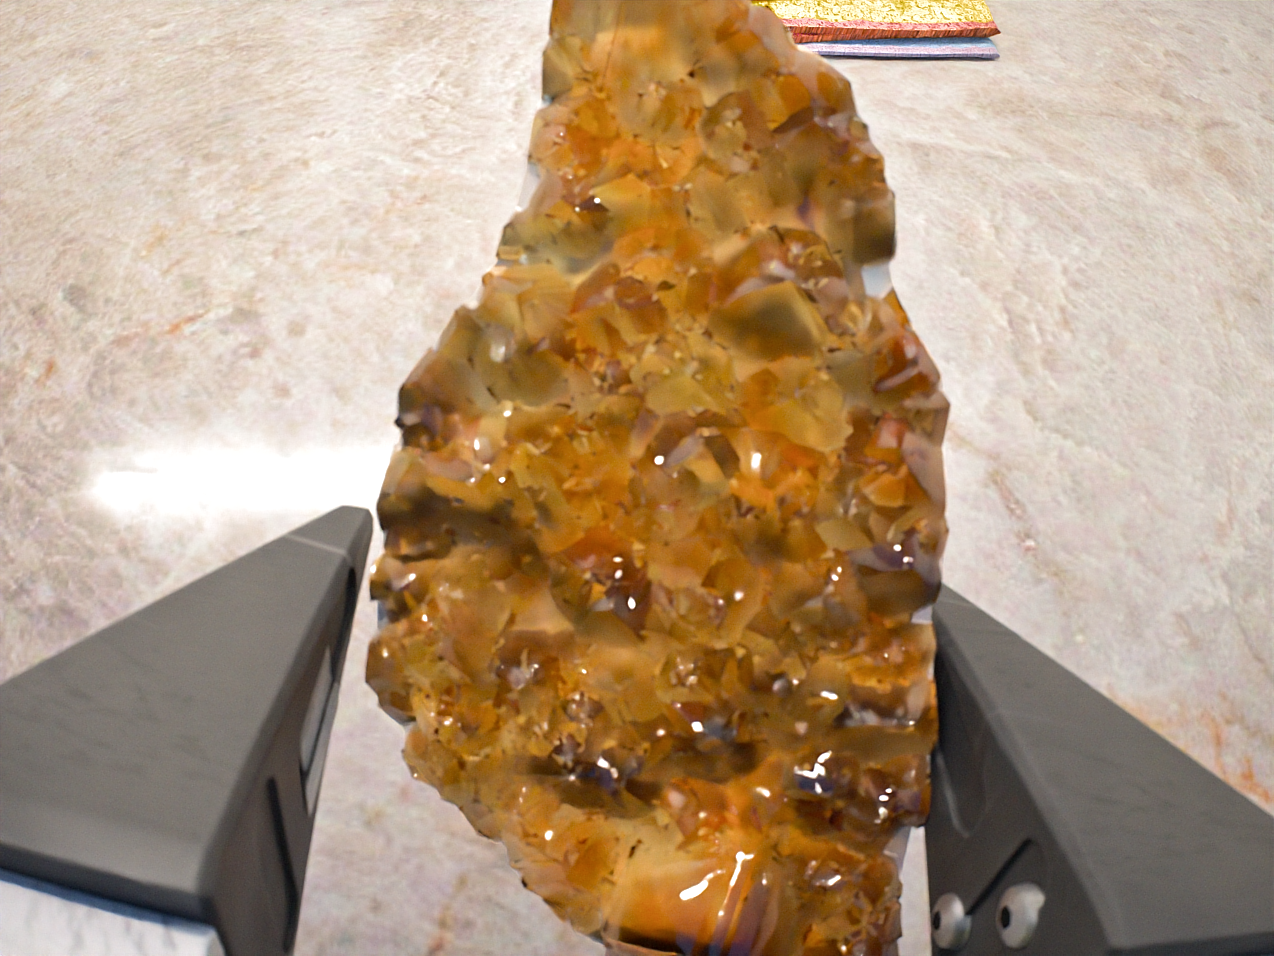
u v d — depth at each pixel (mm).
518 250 105
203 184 334
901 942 238
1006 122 381
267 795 73
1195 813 75
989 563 290
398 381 303
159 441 287
